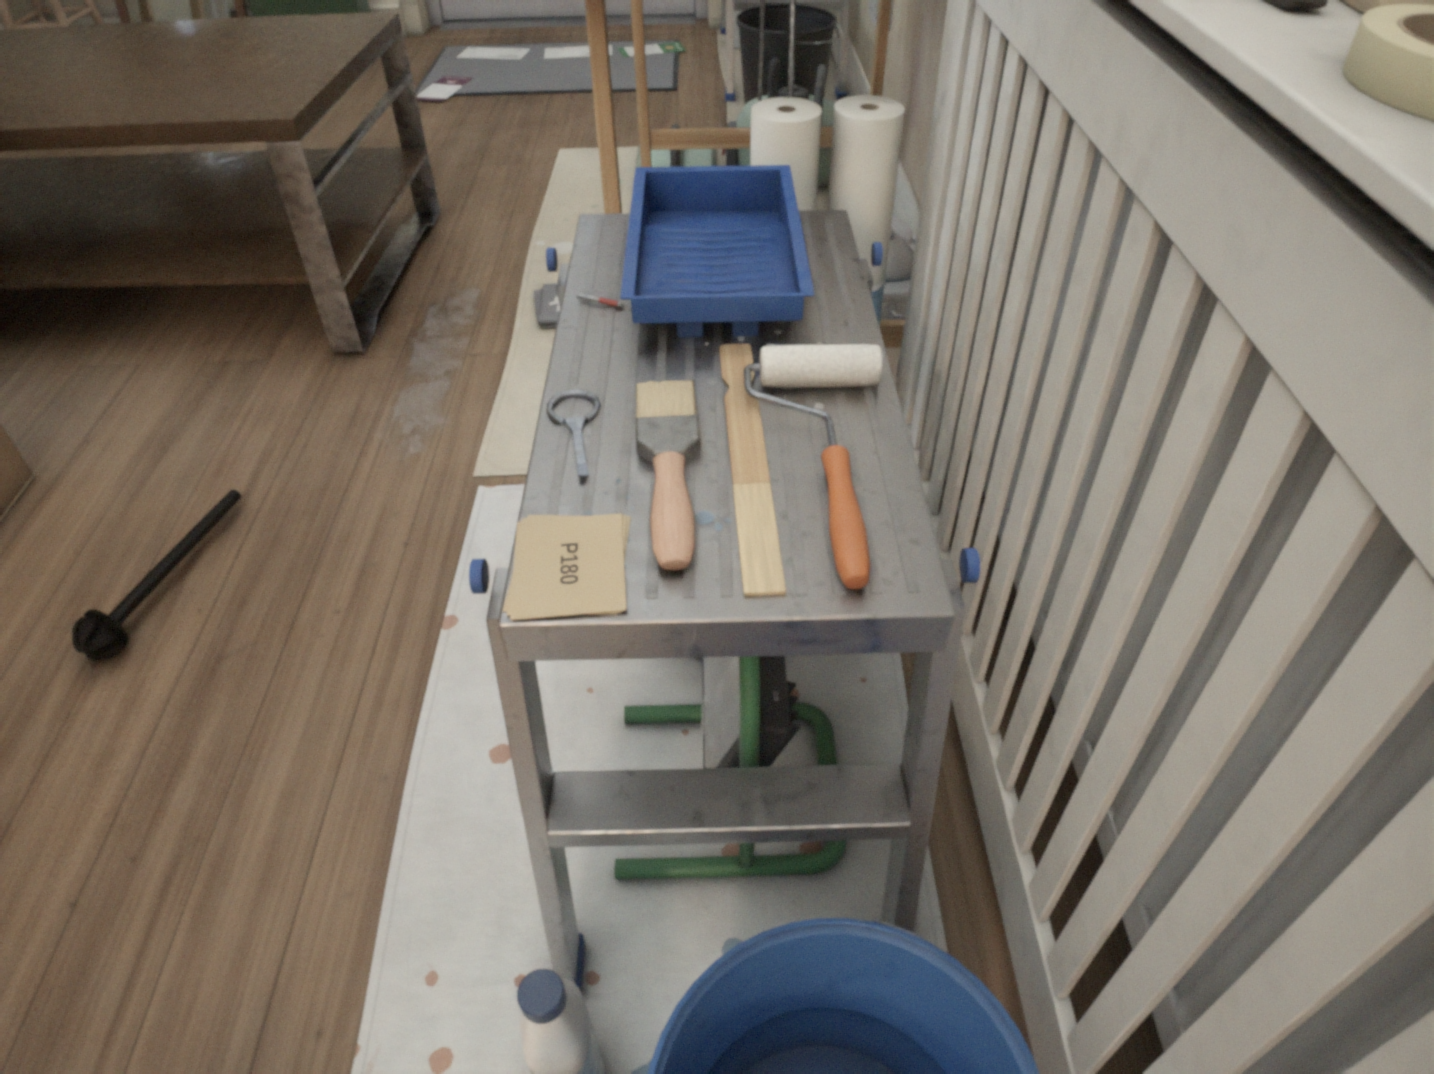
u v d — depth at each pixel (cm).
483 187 228.7
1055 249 73.3
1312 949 42.1
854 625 61.9
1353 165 36.3
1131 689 61.6
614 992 91.9
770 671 88.0
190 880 100.4
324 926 96.9
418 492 146.8
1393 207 34.1
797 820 77.0
